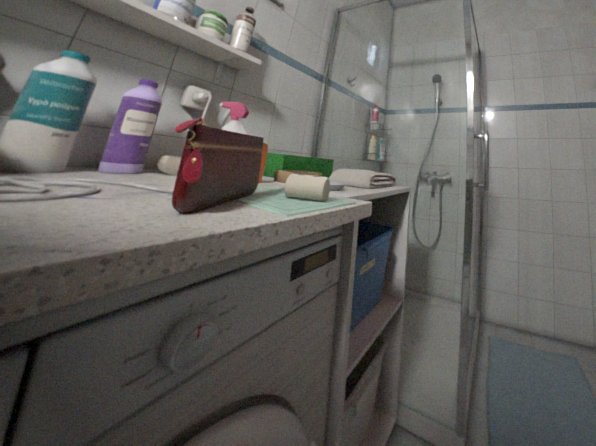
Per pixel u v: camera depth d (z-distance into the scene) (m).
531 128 1.460
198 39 0.585
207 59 0.704
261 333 0.274
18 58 0.363
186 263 0.171
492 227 1.404
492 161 1.512
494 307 1.271
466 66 0.928
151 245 0.152
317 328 0.369
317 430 0.343
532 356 0.987
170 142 0.601
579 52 1.442
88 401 0.136
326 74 1.247
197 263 0.178
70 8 0.425
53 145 0.337
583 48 1.436
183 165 0.233
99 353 0.144
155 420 0.169
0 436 0.104
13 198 0.185
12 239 0.123
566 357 0.974
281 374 0.294
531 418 0.703
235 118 0.662
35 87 0.325
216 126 0.727
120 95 0.504
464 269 0.738
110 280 0.129
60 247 0.125
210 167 0.268
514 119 1.520
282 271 0.312
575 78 1.416
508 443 0.626
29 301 0.100
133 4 0.441
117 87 0.499
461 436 0.600
